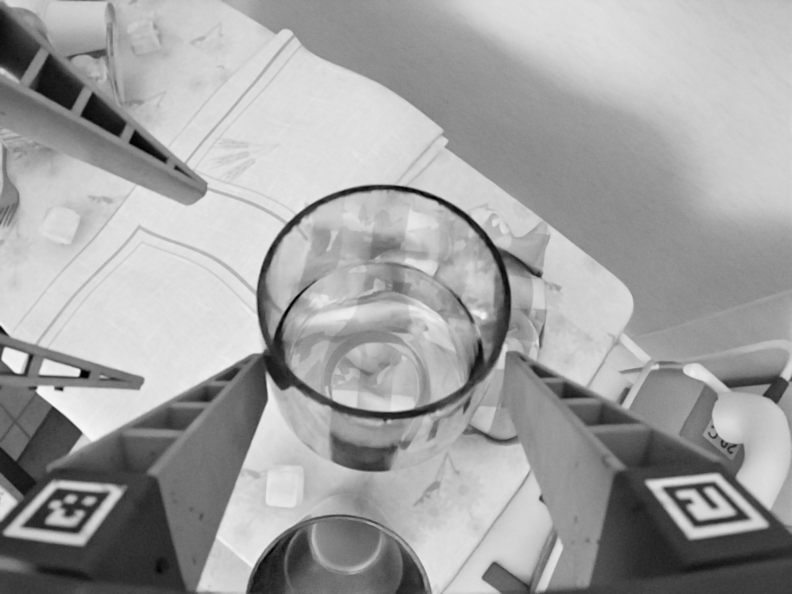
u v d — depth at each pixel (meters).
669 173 0.530
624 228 0.671
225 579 0.906
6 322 0.373
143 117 0.419
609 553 0.075
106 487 0.070
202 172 0.409
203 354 0.377
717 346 0.734
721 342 0.718
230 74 0.433
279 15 0.787
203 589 0.898
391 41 0.667
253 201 0.406
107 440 0.087
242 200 0.405
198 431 0.094
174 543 0.079
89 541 0.059
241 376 0.126
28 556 0.054
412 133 0.427
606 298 0.408
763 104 0.378
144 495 0.071
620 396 0.404
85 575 0.054
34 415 1.179
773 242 0.493
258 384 0.141
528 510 0.387
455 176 0.423
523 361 0.142
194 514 0.089
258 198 0.406
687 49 0.391
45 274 0.384
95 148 0.129
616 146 0.556
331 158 0.418
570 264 0.412
